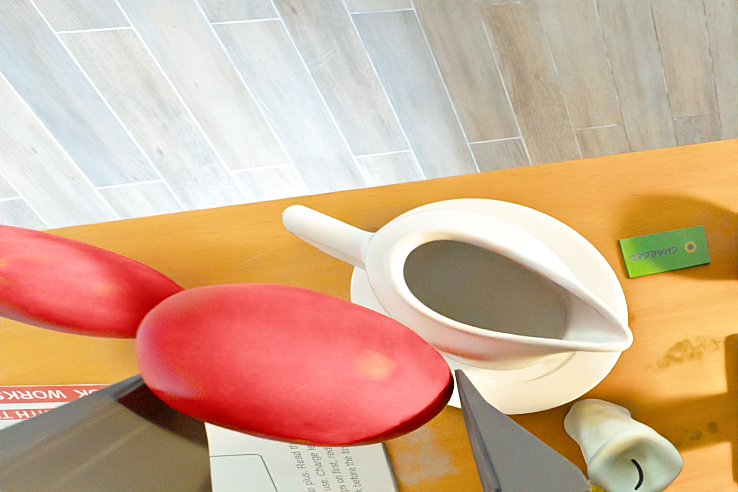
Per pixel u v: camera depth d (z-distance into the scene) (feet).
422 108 2.658
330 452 0.613
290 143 2.583
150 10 2.224
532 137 2.860
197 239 0.482
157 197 2.548
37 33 2.169
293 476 0.616
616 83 2.839
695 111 3.022
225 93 2.424
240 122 2.491
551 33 2.647
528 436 0.232
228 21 2.306
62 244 0.365
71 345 0.497
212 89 2.404
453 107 2.694
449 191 0.519
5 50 2.168
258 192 2.648
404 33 2.490
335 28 2.414
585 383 0.600
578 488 0.194
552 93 2.781
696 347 0.692
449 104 2.681
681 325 0.669
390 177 2.772
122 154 2.433
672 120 3.014
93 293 0.371
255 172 2.604
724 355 0.711
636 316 0.645
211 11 2.275
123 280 0.390
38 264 0.343
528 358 0.357
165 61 2.315
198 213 0.473
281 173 2.635
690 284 0.643
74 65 2.245
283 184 2.660
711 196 0.594
